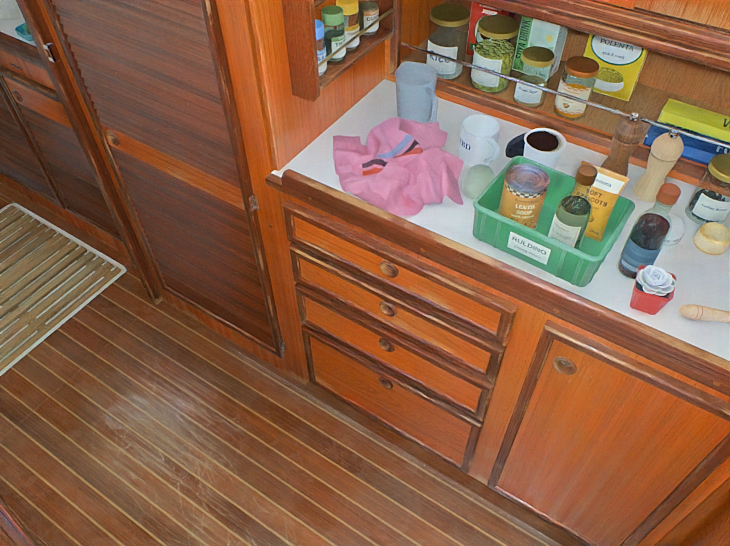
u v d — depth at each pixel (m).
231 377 1.969
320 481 1.740
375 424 1.855
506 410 1.339
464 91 1.362
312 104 1.258
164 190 1.594
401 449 1.801
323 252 1.302
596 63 1.276
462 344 1.245
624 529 1.360
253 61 1.096
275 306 1.695
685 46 1.051
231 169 1.344
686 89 1.388
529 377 1.178
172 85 1.271
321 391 1.932
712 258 1.086
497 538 1.632
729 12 1.012
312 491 1.721
